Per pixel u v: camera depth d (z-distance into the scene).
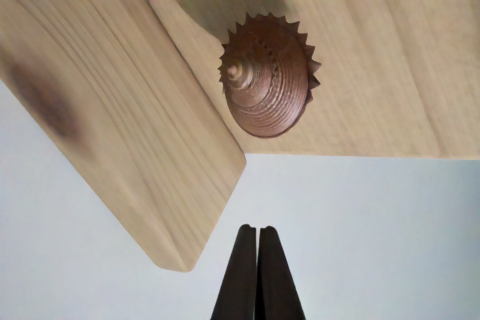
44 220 0.226
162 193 0.236
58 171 0.230
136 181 0.227
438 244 0.455
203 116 0.251
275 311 0.107
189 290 0.278
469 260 0.495
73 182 0.235
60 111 0.206
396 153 0.228
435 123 0.209
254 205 0.309
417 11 0.182
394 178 0.407
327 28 0.202
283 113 0.207
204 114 0.251
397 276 0.412
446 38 0.184
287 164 0.327
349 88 0.216
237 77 0.197
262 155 0.313
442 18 0.180
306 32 0.207
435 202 0.450
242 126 0.221
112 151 0.220
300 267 0.337
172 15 0.232
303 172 0.337
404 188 0.417
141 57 0.228
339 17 0.197
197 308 0.282
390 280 0.406
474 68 0.186
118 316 0.251
